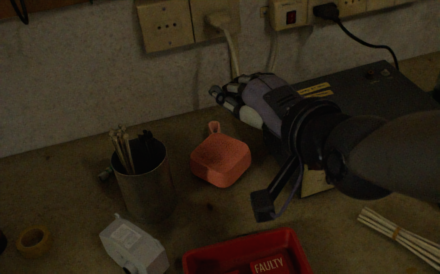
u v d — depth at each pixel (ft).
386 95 2.180
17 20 2.189
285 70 2.850
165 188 2.074
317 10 2.459
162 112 2.785
